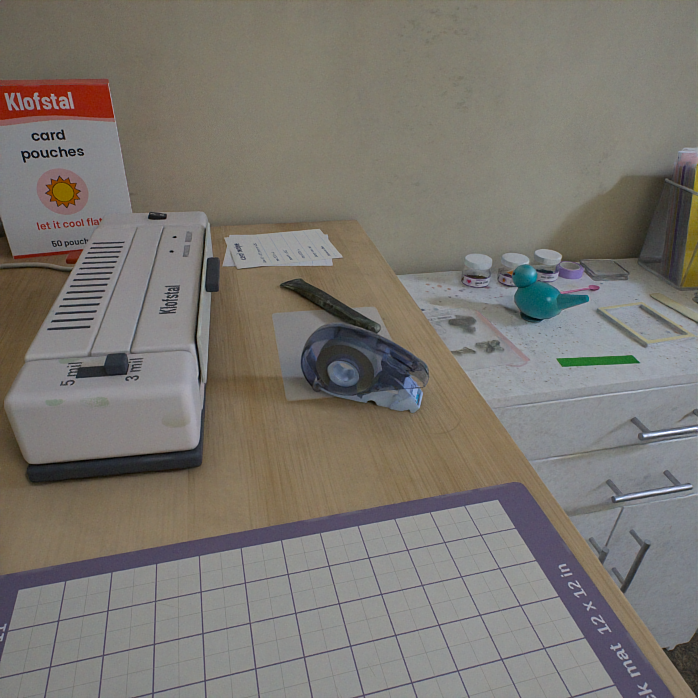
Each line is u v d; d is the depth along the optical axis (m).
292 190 0.828
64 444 0.365
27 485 0.386
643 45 0.829
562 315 0.826
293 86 0.752
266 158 0.795
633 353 0.743
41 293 0.624
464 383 0.503
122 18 0.669
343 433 0.441
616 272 0.964
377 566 0.339
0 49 0.659
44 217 0.684
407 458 0.420
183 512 0.370
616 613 0.318
